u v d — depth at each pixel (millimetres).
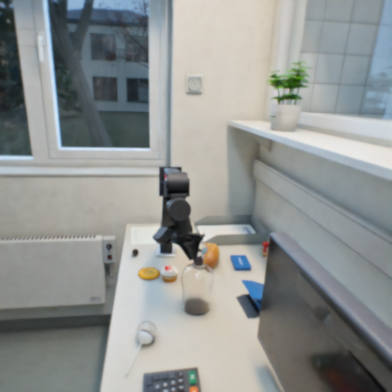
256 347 899
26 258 1706
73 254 1733
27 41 1608
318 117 1143
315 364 541
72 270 1763
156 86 1755
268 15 1551
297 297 597
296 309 602
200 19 1518
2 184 1648
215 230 1667
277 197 1525
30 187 1672
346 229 945
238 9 1525
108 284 1901
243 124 1410
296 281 600
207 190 1805
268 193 1638
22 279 1742
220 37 1555
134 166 1879
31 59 1636
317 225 1107
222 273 1274
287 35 1468
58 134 1799
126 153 1853
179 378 762
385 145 831
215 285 1191
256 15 1544
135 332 941
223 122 1692
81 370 1670
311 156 1205
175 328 963
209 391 759
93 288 1817
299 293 590
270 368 830
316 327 535
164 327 965
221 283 1205
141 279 1214
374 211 873
